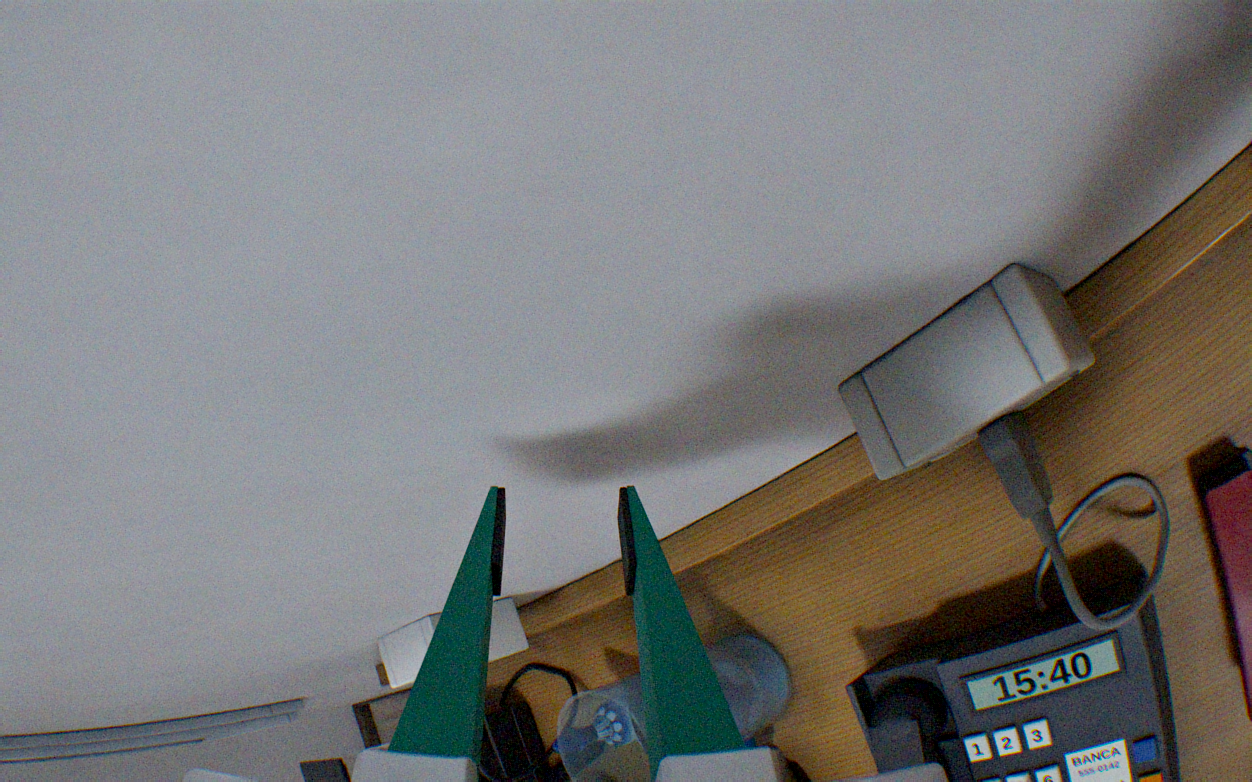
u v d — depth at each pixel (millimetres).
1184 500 307
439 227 116
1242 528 245
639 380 210
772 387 269
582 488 310
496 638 565
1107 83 142
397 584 385
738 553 569
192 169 87
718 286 170
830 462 460
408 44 82
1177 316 319
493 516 199
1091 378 364
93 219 88
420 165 102
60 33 63
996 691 339
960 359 261
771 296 187
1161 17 121
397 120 92
